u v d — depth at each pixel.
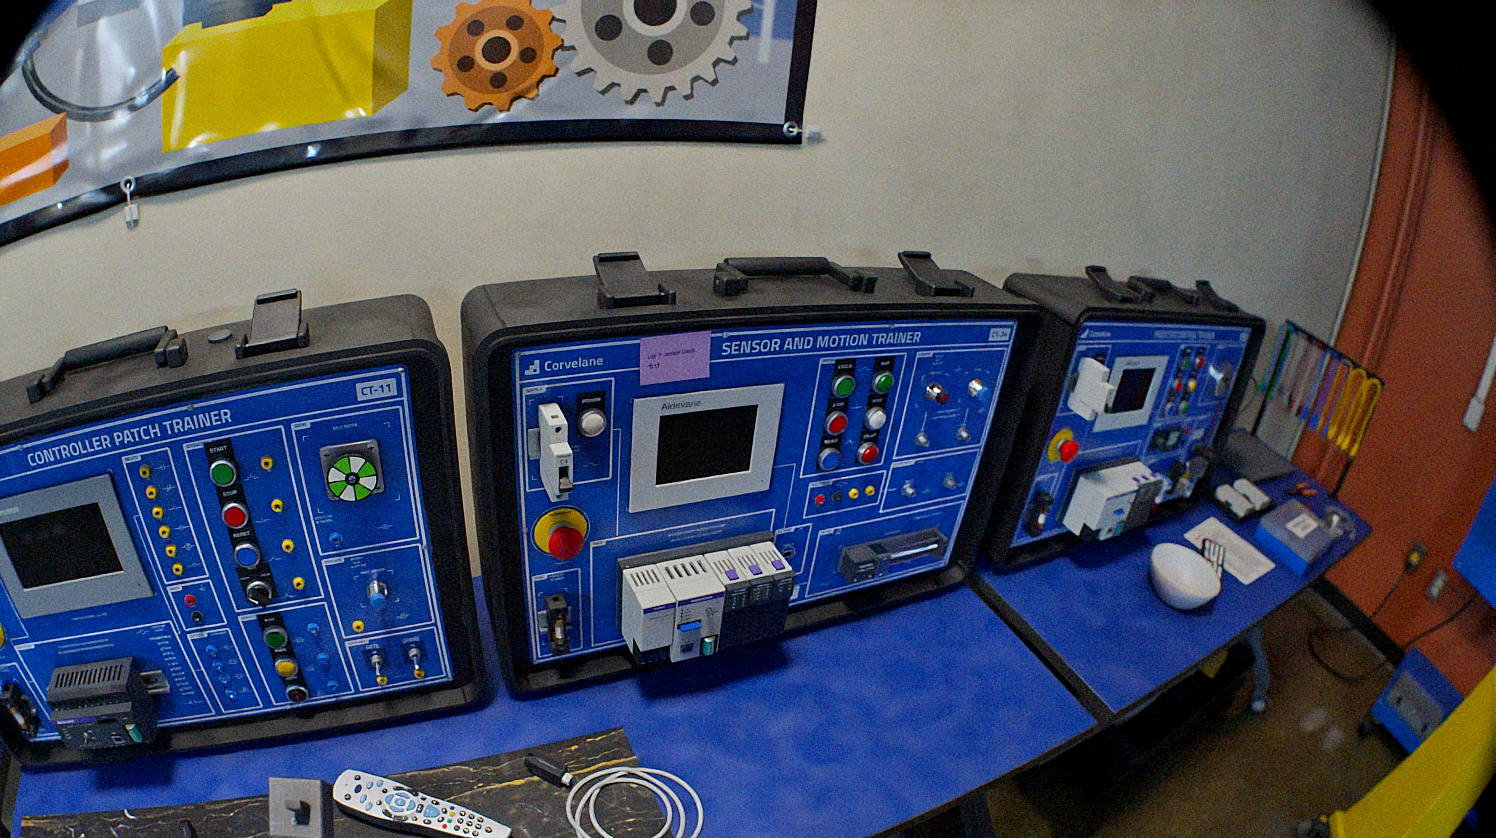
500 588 0.801
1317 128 1.456
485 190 0.850
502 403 0.713
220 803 0.697
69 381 0.534
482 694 0.885
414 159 0.788
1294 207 1.594
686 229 0.994
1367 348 2.028
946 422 0.984
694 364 0.775
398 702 0.855
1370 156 1.683
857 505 0.999
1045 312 0.924
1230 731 1.875
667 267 1.016
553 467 0.699
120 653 0.644
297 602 0.724
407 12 0.665
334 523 0.697
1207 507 1.513
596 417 0.749
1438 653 1.870
